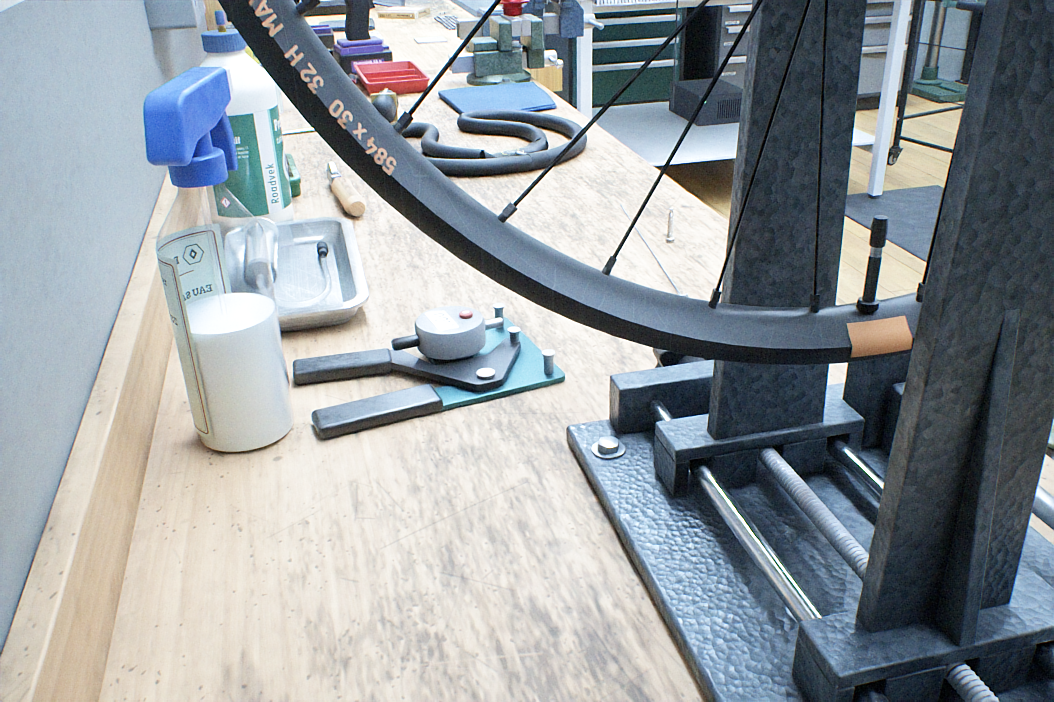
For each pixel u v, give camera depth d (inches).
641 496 22.27
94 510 19.13
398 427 26.26
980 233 13.00
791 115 18.65
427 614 19.56
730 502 20.41
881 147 144.68
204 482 24.10
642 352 29.96
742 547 20.50
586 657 18.37
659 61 187.22
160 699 17.71
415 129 55.13
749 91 18.37
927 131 185.77
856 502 21.83
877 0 189.91
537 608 19.64
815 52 18.19
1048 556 19.96
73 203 24.04
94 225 26.01
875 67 197.81
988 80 12.07
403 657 18.50
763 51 17.92
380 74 70.57
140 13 39.57
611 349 30.20
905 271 122.34
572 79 185.74
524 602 19.81
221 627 19.38
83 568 17.82
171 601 20.13
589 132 55.51
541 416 26.59
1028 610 16.59
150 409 26.23
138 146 34.69
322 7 111.99
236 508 23.06
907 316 17.37
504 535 21.84
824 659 15.76
